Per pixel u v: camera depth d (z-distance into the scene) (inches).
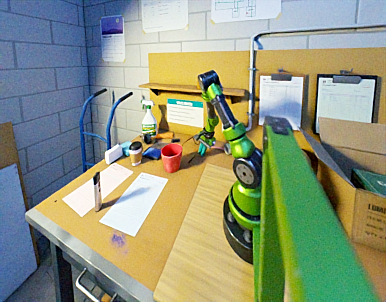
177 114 39.97
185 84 38.33
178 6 38.89
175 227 17.55
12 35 37.00
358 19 26.26
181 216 18.78
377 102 25.07
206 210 19.09
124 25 46.40
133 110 48.04
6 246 32.89
